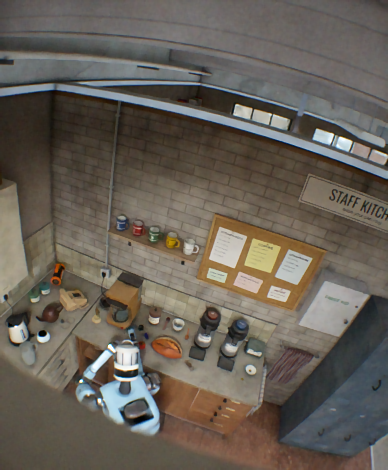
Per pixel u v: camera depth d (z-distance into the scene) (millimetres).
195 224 2121
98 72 2412
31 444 69
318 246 1904
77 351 2409
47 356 1956
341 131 5252
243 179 1860
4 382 83
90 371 1792
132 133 1940
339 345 2148
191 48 917
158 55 3439
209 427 2392
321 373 2260
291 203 1831
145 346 2250
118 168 2099
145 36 921
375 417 1916
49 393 85
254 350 2297
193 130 1809
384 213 1647
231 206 1972
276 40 811
